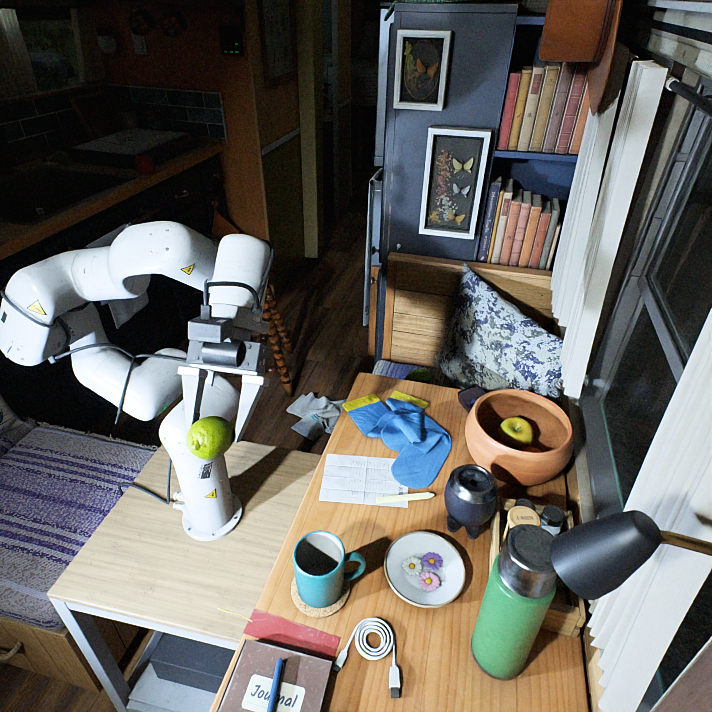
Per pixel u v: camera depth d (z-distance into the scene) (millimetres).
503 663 719
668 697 521
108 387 907
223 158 2753
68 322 880
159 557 1022
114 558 1021
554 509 884
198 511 1021
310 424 2238
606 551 357
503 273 1540
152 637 1375
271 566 1008
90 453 1460
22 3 2212
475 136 1359
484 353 1449
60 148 2460
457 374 1581
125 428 2213
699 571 435
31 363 846
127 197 2061
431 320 1704
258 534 1066
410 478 1051
